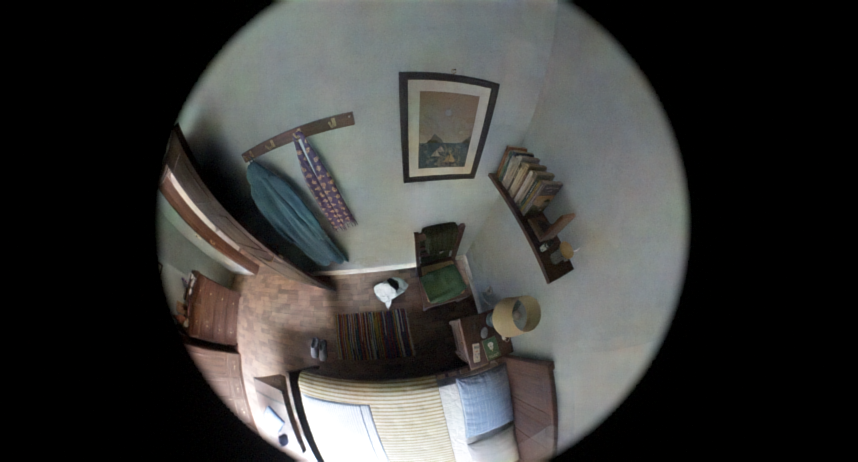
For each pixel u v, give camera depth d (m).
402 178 0.819
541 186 0.504
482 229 1.387
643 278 0.133
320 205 0.788
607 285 0.290
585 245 0.420
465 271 1.862
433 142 0.664
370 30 0.232
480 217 1.266
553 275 0.464
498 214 1.102
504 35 0.253
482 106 0.532
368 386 0.748
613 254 0.281
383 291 1.582
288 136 0.450
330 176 0.649
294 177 0.637
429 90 0.463
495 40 0.280
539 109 0.508
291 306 1.404
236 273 1.421
